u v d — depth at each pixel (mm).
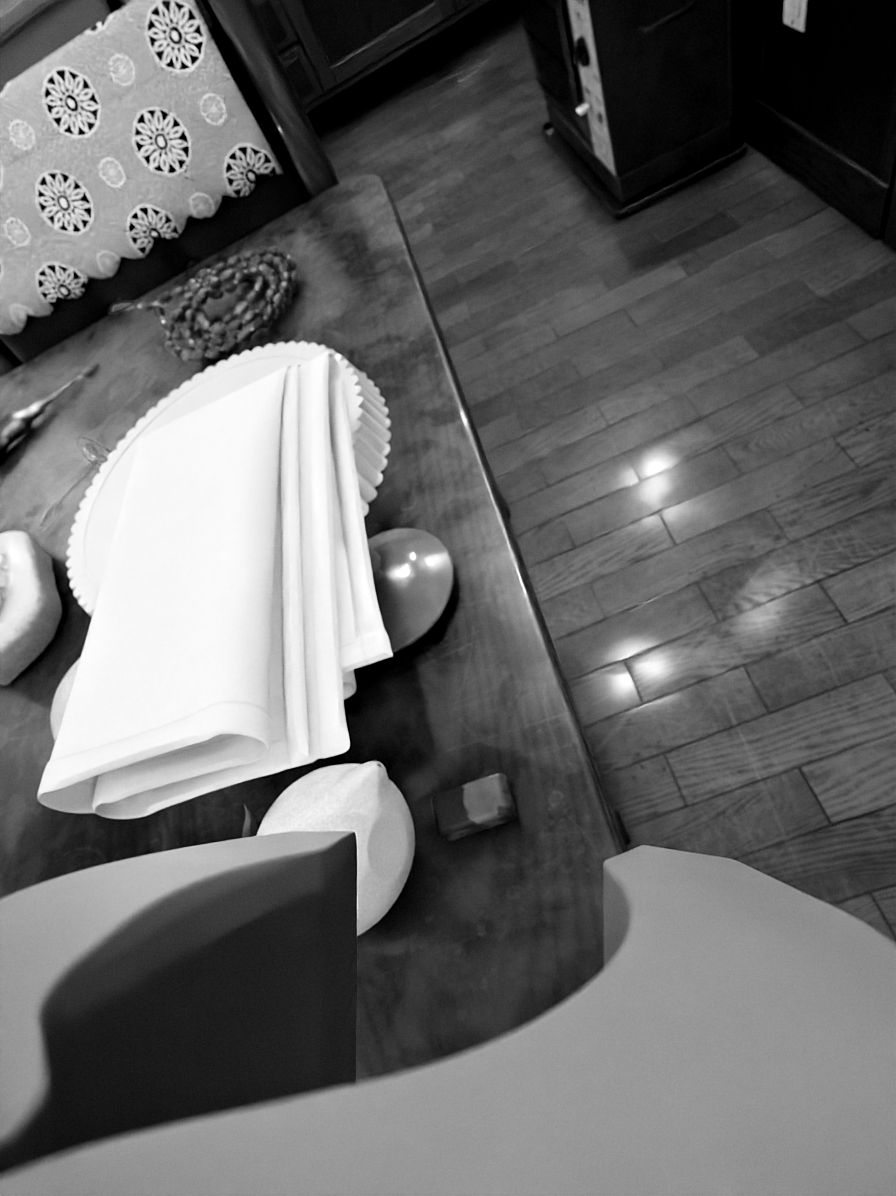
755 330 1173
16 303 675
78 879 64
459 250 1690
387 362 436
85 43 572
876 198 1129
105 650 264
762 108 1350
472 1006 222
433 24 2206
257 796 299
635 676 928
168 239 662
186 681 236
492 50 2293
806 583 903
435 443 376
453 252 1696
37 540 490
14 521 519
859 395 1024
